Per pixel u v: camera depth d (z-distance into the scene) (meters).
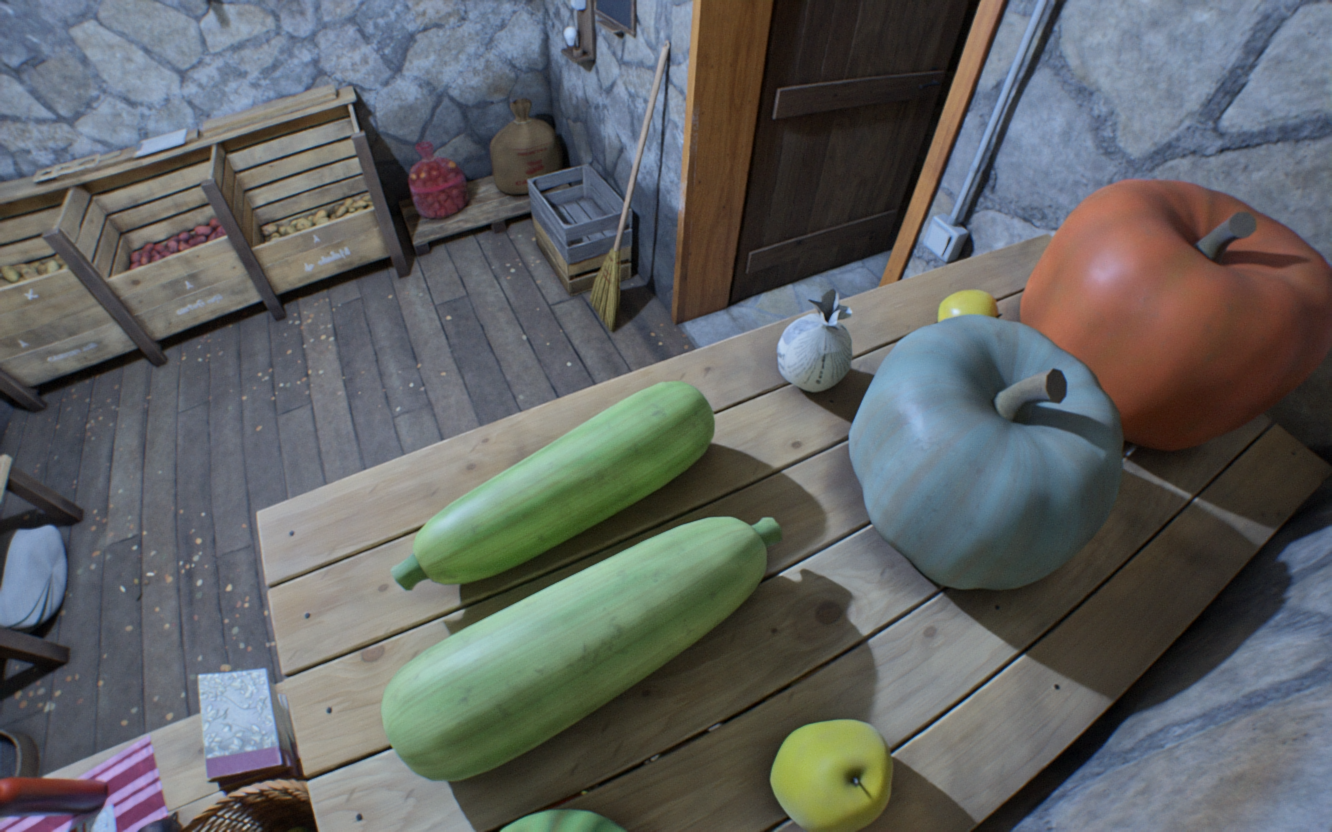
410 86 2.687
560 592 0.399
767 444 0.584
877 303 0.719
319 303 2.740
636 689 0.440
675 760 0.408
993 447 0.395
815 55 1.917
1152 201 0.509
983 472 0.392
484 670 0.352
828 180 2.465
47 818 0.752
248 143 2.410
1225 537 0.526
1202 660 0.424
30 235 2.165
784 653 0.460
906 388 0.445
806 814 0.336
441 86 2.765
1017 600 0.487
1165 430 0.518
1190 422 0.497
